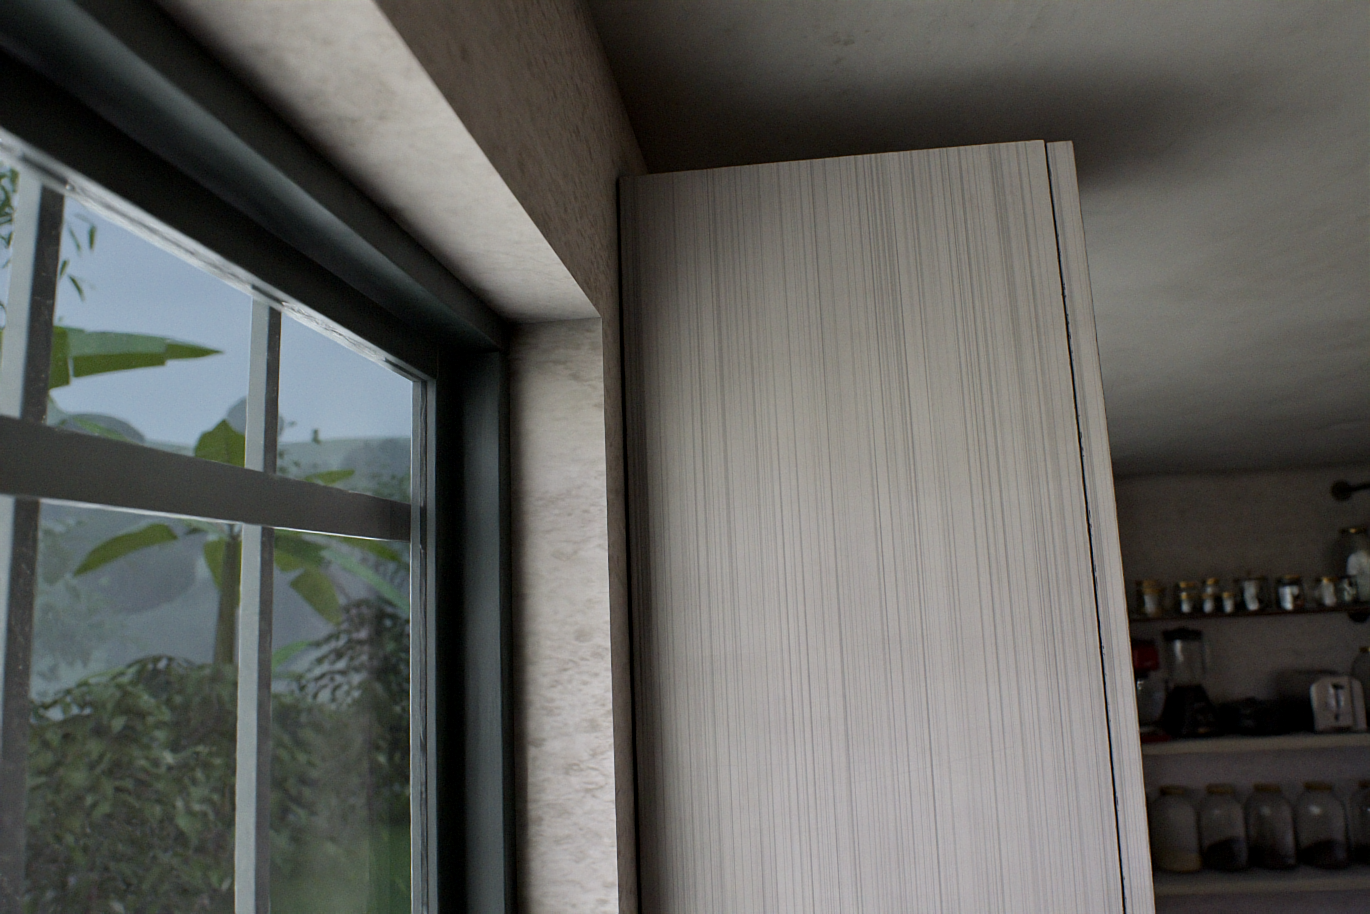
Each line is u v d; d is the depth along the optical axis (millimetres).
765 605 541
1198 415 2063
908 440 545
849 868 513
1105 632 516
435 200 359
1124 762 504
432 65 277
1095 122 695
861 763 520
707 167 750
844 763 522
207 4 233
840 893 511
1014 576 526
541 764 488
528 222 384
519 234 397
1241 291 1138
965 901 502
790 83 627
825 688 529
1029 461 534
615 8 537
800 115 671
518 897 479
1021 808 506
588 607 498
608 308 544
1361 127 710
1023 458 535
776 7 542
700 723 535
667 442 563
